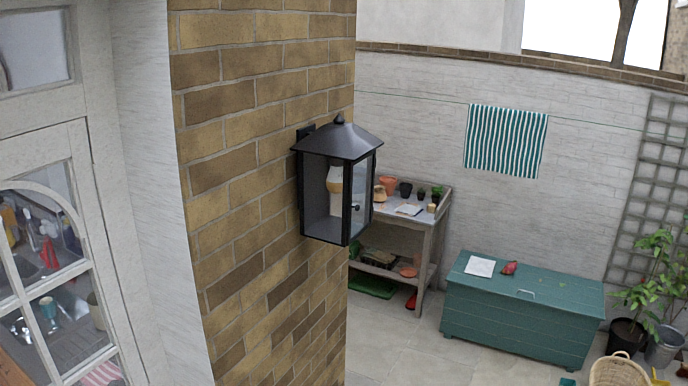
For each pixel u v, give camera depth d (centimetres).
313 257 140.7
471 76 293.4
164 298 102.8
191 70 78.8
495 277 287.9
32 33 180.9
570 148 276.9
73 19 73.1
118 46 80.4
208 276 95.7
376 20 512.2
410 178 343.0
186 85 78.6
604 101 255.6
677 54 634.9
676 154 241.8
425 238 301.8
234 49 88.0
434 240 351.5
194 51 78.2
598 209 280.2
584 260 296.5
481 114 234.1
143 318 104.6
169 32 72.4
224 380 108.1
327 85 126.2
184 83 78.0
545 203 298.0
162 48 74.5
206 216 91.5
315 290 147.0
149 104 81.1
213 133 88.3
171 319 104.9
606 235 282.8
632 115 249.2
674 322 273.8
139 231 97.9
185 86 78.4
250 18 90.0
